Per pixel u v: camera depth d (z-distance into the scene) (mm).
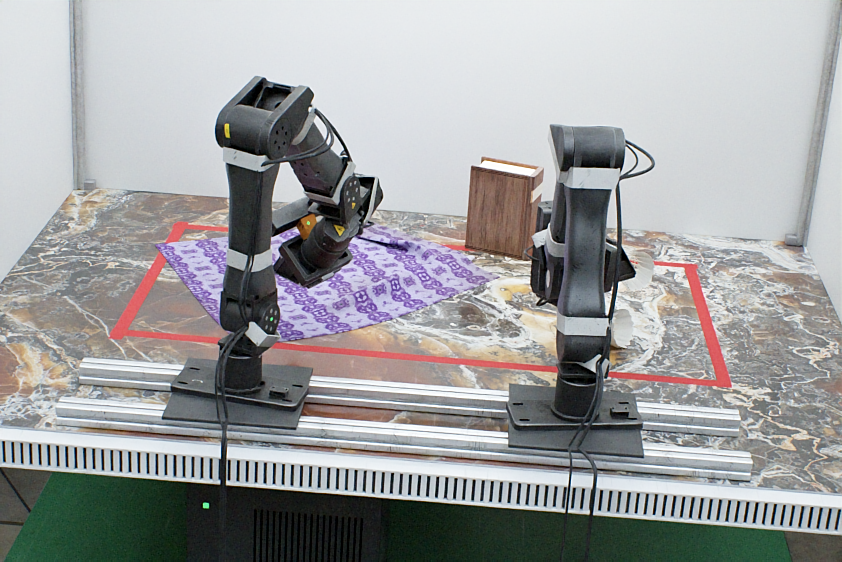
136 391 2317
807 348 2615
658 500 2161
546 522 2984
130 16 2957
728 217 3054
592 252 2182
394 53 2961
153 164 3067
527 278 2811
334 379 2328
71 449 2173
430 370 2446
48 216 2906
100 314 2554
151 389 2323
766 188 3028
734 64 2939
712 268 2914
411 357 2483
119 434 2197
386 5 2927
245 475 2179
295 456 2179
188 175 3072
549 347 2552
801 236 3045
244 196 2142
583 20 2920
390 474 2166
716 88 2958
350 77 2982
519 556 2870
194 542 2543
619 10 2910
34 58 2737
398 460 2187
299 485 2181
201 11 2947
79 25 2948
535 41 2940
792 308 2766
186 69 2991
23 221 2747
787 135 2986
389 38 2950
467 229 2907
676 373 2494
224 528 2166
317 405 2315
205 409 2203
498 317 2647
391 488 2176
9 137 2627
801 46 2920
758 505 2159
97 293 2629
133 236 2871
